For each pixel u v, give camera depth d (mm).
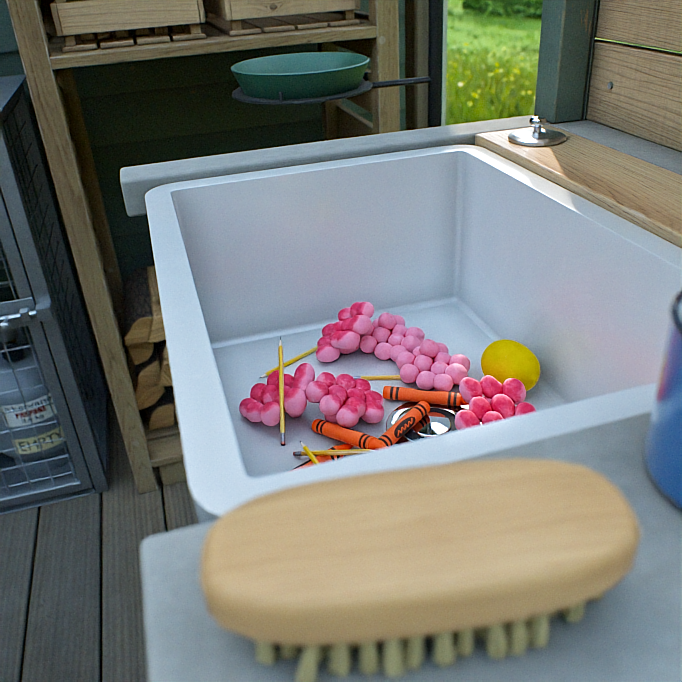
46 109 1177
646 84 770
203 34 1239
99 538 1514
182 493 1626
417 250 875
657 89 755
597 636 237
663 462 285
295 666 234
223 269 810
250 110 1756
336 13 1570
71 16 1164
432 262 890
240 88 1008
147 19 1200
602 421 357
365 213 830
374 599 203
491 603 208
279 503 235
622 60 800
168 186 761
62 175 1237
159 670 235
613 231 582
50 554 1476
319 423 679
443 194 849
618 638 236
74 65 1159
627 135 812
